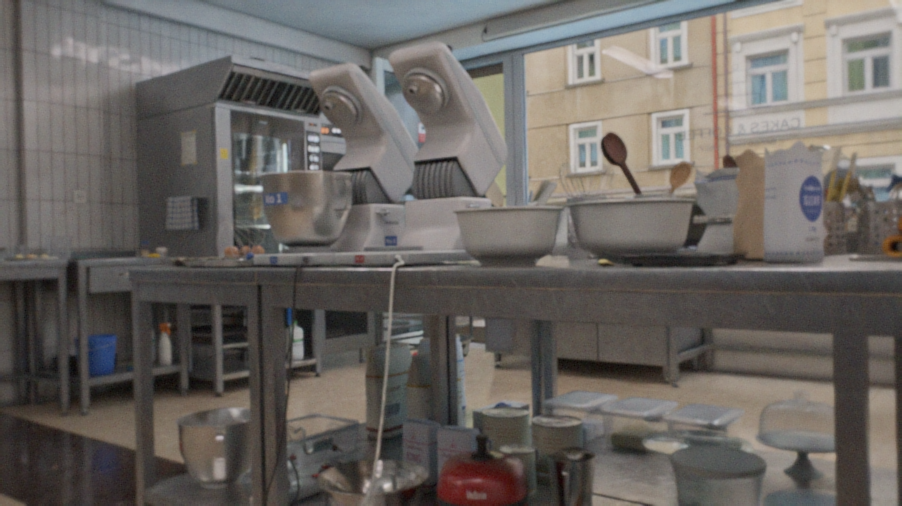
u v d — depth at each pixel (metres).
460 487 1.669
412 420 2.131
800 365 4.745
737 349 4.915
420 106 1.857
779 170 1.253
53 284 4.406
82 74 4.723
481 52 6.350
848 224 4.234
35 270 3.985
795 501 1.902
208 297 1.947
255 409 1.833
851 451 1.026
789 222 1.242
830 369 4.638
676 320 1.176
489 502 1.651
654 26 5.530
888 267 0.993
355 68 1.961
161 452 3.303
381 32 6.308
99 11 4.817
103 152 4.824
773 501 1.909
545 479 2.169
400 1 5.528
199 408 4.222
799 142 1.242
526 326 5.161
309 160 5.066
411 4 5.602
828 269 1.035
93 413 4.154
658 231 1.472
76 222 4.679
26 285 4.460
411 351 6.361
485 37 6.013
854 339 1.021
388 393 2.671
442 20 6.014
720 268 1.128
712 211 1.657
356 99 1.991
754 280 1.095
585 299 1.274
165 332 4.584
